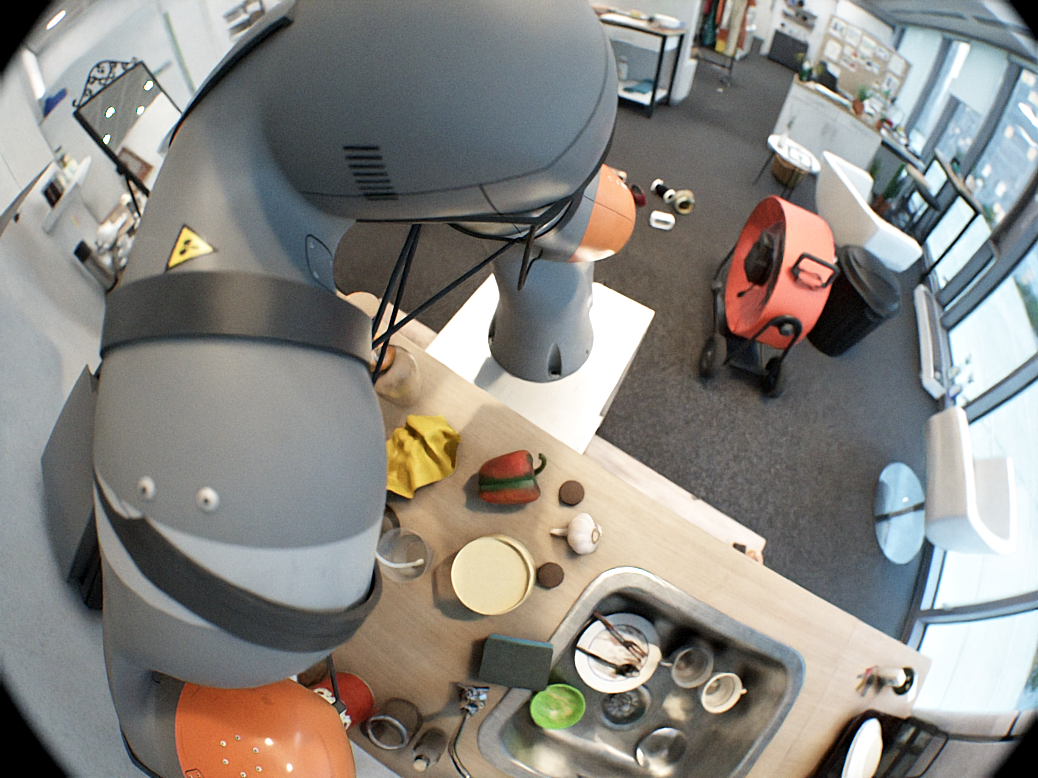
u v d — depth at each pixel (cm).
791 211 114.5
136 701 6.1
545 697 51.2
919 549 117.5
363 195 12.4
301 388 9.9
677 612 47.5
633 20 221.7
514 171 11.9
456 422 59.9
